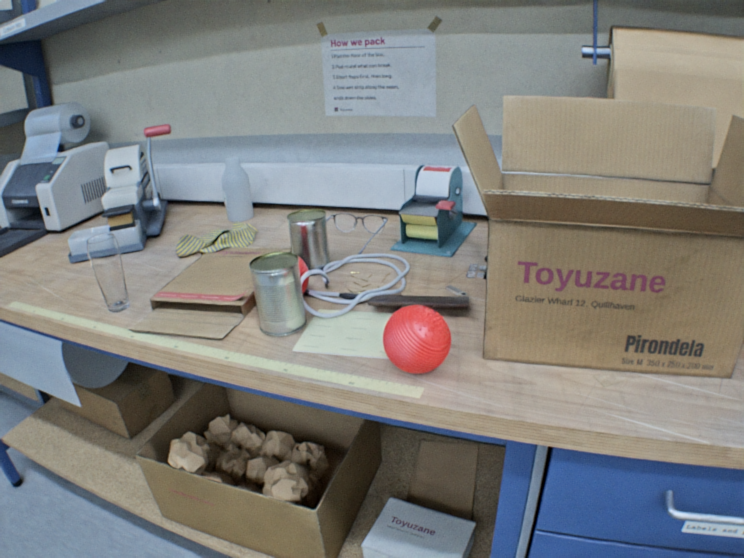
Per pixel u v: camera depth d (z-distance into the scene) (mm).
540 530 656
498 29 1055
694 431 512
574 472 587
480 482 1316
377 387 645
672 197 739
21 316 906
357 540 1170
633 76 776
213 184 1435
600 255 576
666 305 574
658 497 557
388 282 928
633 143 731
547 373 645
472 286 892
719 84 722
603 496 587
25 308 917
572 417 562
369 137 1279
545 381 630
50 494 1560
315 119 1311
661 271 559
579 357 640
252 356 727
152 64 1419
